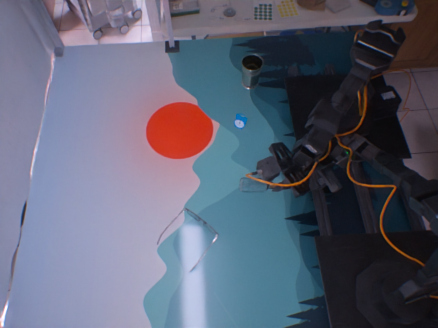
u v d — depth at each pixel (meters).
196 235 1.148
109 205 1.200
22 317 1.045
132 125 1.346
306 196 1.202
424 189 0.745
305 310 1.039
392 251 1.077
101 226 1.167
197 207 1.191
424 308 0.927
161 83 1.436
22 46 1.259
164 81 1.441
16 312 1.051
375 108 1.254
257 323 1.026
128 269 1.102
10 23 1.186
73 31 2.720
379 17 1.693
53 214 1.189
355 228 1.149
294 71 1.420
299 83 1.377
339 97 0.857
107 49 1.527
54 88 1.435
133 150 1.296
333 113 0.838
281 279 1.080
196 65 1.477
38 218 1.184
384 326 0.975
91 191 1.225
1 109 1.108
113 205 1.200
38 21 1.396
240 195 1.208
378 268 1.046
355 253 1.076
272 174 0.841
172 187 1.226
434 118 2.299
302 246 1.125
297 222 1.161
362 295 1.013
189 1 1.755
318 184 1.010
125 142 1.312
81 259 1.119
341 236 1.101
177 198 1.207
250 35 2.371
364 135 1.264
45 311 1.051
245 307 1.046
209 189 1.220
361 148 0.937
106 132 1.334
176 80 1.442
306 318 1.030
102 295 1.069
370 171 1.240
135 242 1.141
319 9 1.717
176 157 1.280
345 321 0.991
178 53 1.509
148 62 1.489
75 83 1.445
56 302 1.062
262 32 2.361
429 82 2.433
